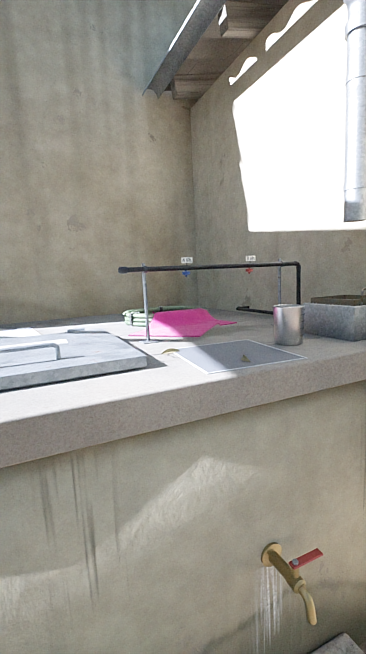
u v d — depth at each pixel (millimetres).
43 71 1766
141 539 673
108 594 657
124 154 1985
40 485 579
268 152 1495
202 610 758
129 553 665
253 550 800
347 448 897
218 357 837
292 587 732
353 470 918
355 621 1002
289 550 851
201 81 1926
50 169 1833
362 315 948
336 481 894
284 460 808
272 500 807
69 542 612
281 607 863
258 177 1575
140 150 2021
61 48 1788
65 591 620
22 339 1075
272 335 1103
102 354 800
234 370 726
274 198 1491
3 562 569
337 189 1189
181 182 2152
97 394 616
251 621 825
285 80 1358
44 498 584
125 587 670
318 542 893
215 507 739
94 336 1064
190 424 711
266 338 1058
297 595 883
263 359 796
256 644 842
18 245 1812
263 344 962
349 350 851
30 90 1752
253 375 708
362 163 975
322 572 914
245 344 974
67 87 1820
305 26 1241
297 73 1298
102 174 1947
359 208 994
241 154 1676
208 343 1025
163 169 2093
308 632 919
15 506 566
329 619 951
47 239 1867
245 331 1204
